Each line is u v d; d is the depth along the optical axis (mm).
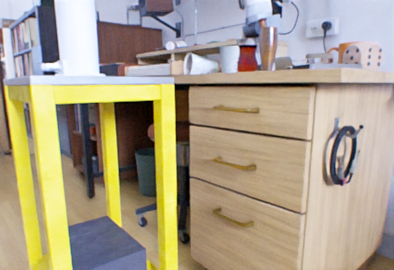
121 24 1948
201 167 973
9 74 4285
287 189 736
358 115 841
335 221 852
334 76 595
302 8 1381
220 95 863
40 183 608
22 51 3786
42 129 578
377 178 1038
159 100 737
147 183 1910
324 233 814
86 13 746
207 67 1080
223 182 905
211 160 932
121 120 2058
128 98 679
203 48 1508
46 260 974
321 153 728
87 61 766
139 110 2138
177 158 2292
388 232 1236
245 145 819
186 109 1969
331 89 711
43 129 579
